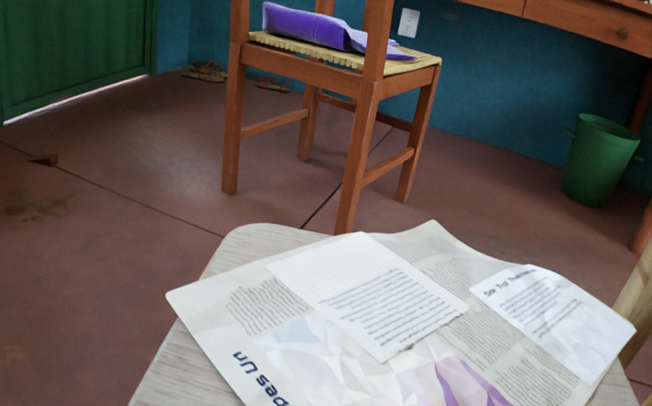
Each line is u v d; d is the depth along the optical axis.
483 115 1.971
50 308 0.797
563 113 1.822
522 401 0.231
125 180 1.270
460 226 1.317
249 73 2.342
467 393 0.230
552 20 1.164
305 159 1.555
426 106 1.234
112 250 0.988
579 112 1.791
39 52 1.553
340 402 0.215
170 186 1.278
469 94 1.958
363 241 0.358
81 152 1.384
